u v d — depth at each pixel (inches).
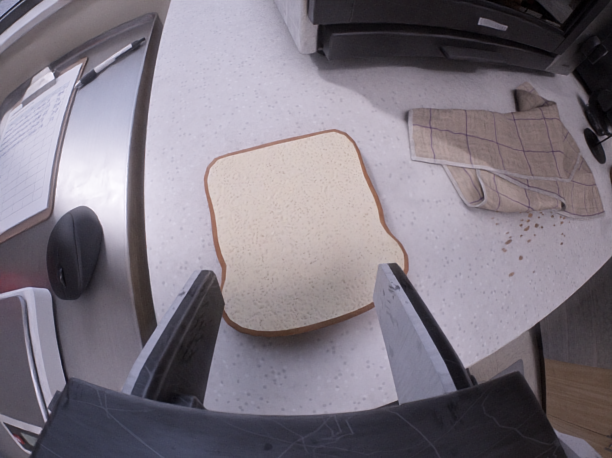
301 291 4.99
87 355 6.50
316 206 5.46
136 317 6.57
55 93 9.52
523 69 8.47
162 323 2.45
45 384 4.92
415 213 6.06
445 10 4.77
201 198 5.96
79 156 8.60
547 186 5.98
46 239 7.52
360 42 5.87
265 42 7.59
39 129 8.79
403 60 7.62
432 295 5.54
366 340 5.24
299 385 4.93
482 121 6.60
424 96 7.17
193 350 2.57
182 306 2.77
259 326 4.77
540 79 8.46
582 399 21.43
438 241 5.89
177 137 6.42
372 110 6.86
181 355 2.27
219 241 5.18
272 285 5.00
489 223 6.09
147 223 5.74
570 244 6.05
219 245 5.16
